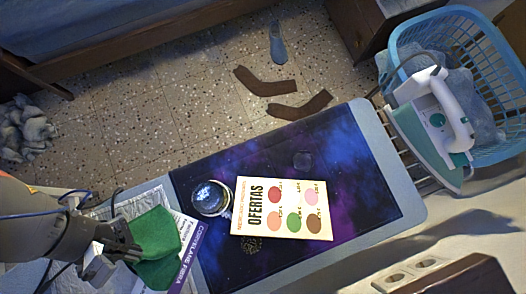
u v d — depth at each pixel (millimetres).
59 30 1212
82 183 1546
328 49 1732
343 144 700
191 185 676
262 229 587
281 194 649
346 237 652
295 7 1795
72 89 1665
